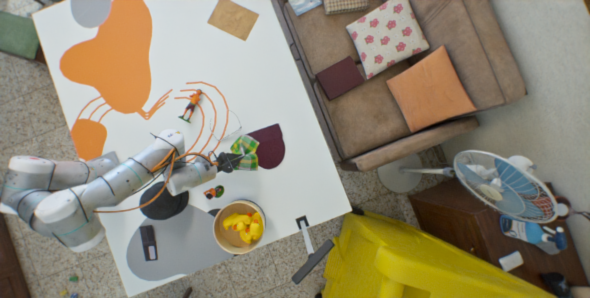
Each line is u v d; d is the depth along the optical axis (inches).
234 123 49.22
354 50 64.22
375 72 61.00
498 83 43.40
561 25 36.83
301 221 47.93
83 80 49.45
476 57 45.23
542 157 47.54
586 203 42.66
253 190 48.80
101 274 78.85
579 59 36.27
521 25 42.35
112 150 49.00
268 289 78.80
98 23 49.84
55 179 35.90
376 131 63.34
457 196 59.51
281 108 49.33
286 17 67.35
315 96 69.30
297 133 49.17
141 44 49.70
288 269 79.01
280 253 79.17
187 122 49.21
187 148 49.04
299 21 64.36
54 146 80.14
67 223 25.11
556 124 42.89
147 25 49.83
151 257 48.03
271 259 79.10
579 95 37.99
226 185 48.82
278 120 49.25
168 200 42.75
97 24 49.83
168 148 34.57
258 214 46.05
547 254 46.56
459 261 40.63
